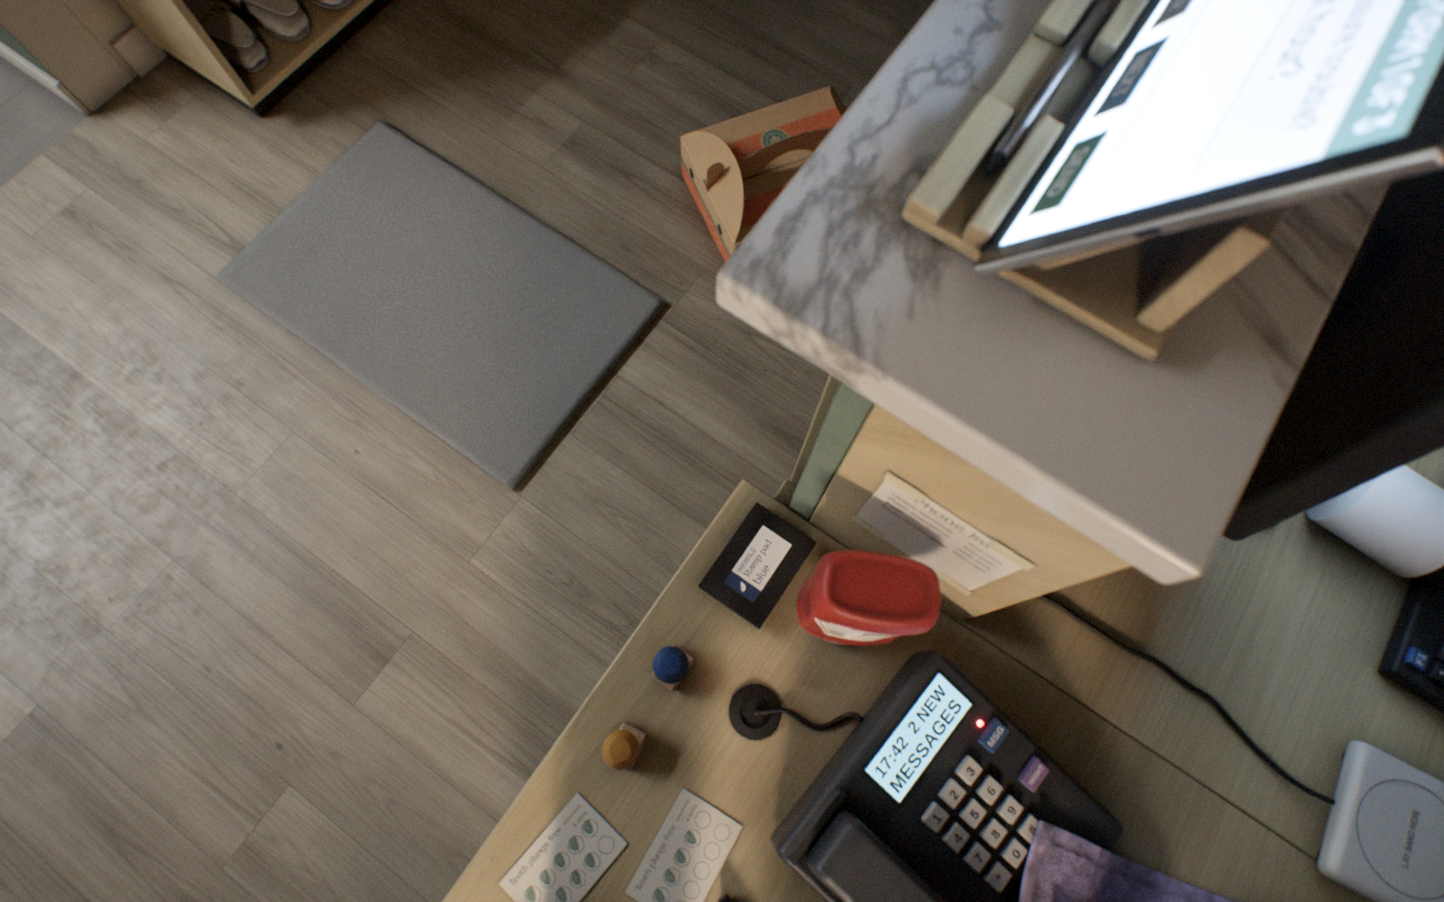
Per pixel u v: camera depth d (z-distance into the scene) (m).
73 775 1.273
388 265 1.585
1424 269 0.460
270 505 1.427
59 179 1.643
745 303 0.377
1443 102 0.216
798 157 1.563
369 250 1.595
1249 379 0.361
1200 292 0.321
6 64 1.737
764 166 1.535
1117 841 0.567
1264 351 0.366
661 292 1.591
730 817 0.587
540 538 1.420
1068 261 0.351
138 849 1.241
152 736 1.296
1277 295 0.376
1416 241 0.495
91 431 1.465
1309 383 0.527
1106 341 0.366
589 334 1.543
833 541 0.657
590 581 1.397
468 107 1.730
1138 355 0.364
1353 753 0.596
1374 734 0.618
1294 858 0.587
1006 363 0.361
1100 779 0.602
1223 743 0.613
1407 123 0.221
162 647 1.342
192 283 1.571
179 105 1.712
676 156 1.702
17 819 1.251
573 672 1.346
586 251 1.603
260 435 1.470
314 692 1.324
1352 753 0.597
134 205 1.627
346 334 1.528
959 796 0.545
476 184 1.649
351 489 1.441
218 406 1.487
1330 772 0.608
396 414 1.491
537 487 1.451
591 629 1.370
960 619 0.632
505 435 1.469
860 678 0.622
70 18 1.568
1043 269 0.365
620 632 1.369
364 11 1.774
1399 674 0.615
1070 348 0.364
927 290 0.372
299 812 1.264
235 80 1.575
